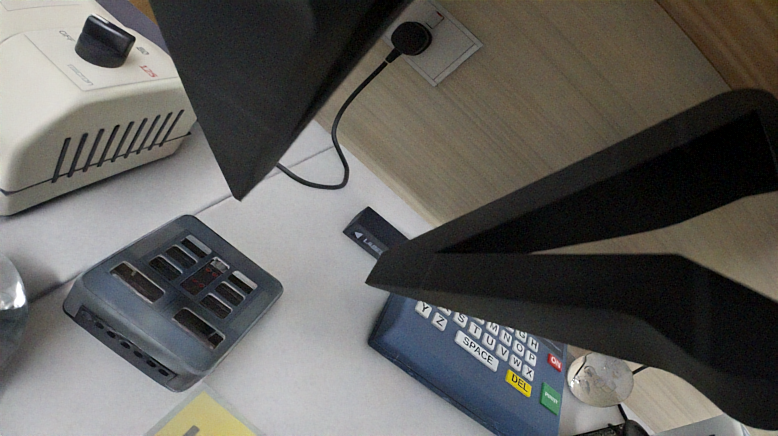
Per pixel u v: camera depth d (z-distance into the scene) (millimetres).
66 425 160
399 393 307
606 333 50
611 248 485
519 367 361
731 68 312
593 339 54
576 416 461
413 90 461
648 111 396
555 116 428
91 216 232
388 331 303
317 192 403
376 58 454
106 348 194
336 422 256
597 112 413
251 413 224
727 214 420
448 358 317
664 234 455
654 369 556
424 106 467
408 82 458
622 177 61
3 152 156
